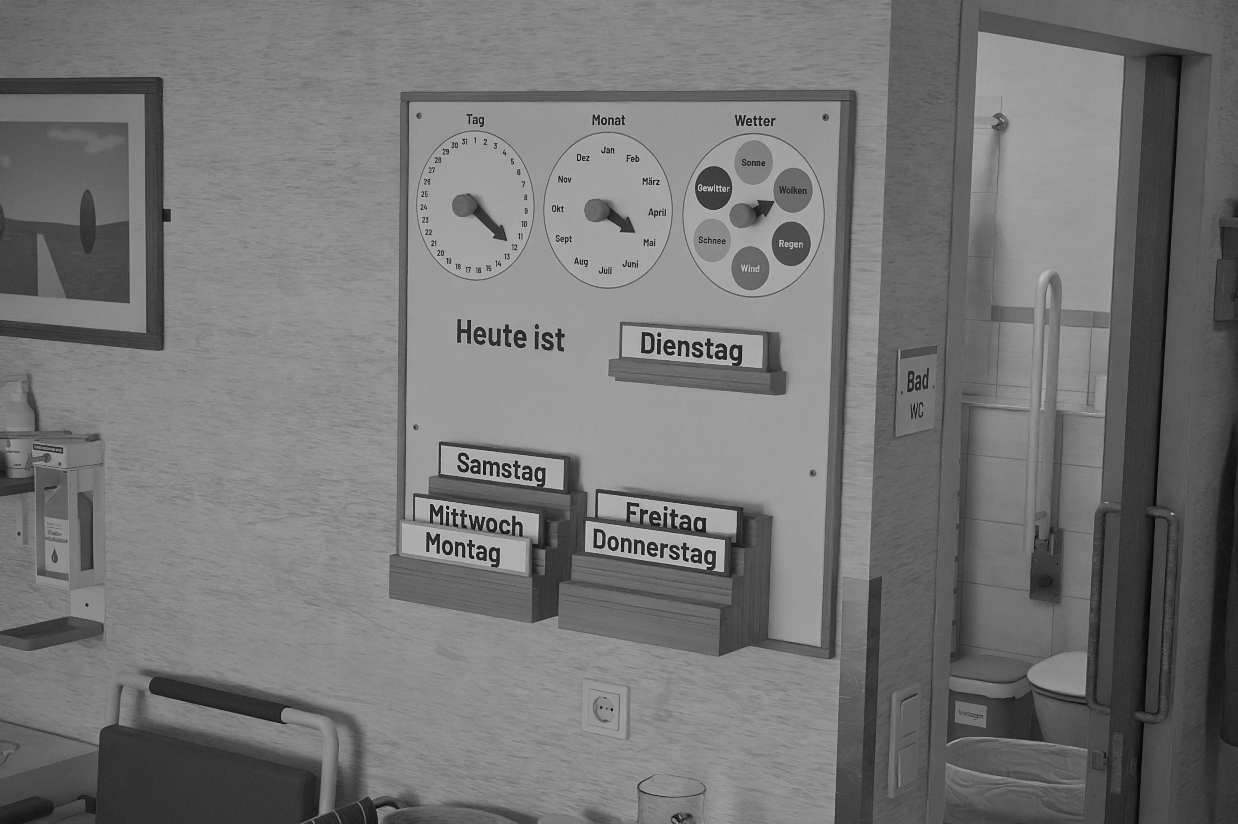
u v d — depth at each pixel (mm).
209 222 3336
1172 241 3777
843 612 2731
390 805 3152
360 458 3197
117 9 3411
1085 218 6115
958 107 2805
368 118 3124
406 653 3180
